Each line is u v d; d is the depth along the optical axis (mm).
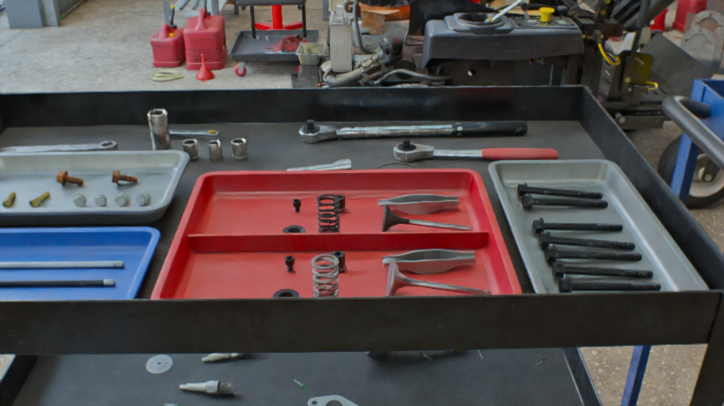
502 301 562
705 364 594
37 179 810
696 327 579
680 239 688
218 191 799
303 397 1003
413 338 578
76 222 723
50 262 675
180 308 559
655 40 2709
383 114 989
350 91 972
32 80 3570
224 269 675
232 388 1002
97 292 643
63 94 965
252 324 568
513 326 574
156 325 567
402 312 565
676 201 695
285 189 799
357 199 794
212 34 3590
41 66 3764
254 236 693
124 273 670
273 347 580
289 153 907
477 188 766
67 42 4147
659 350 1776
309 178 796
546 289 645
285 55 3493
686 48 3681
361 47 2318
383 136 944
